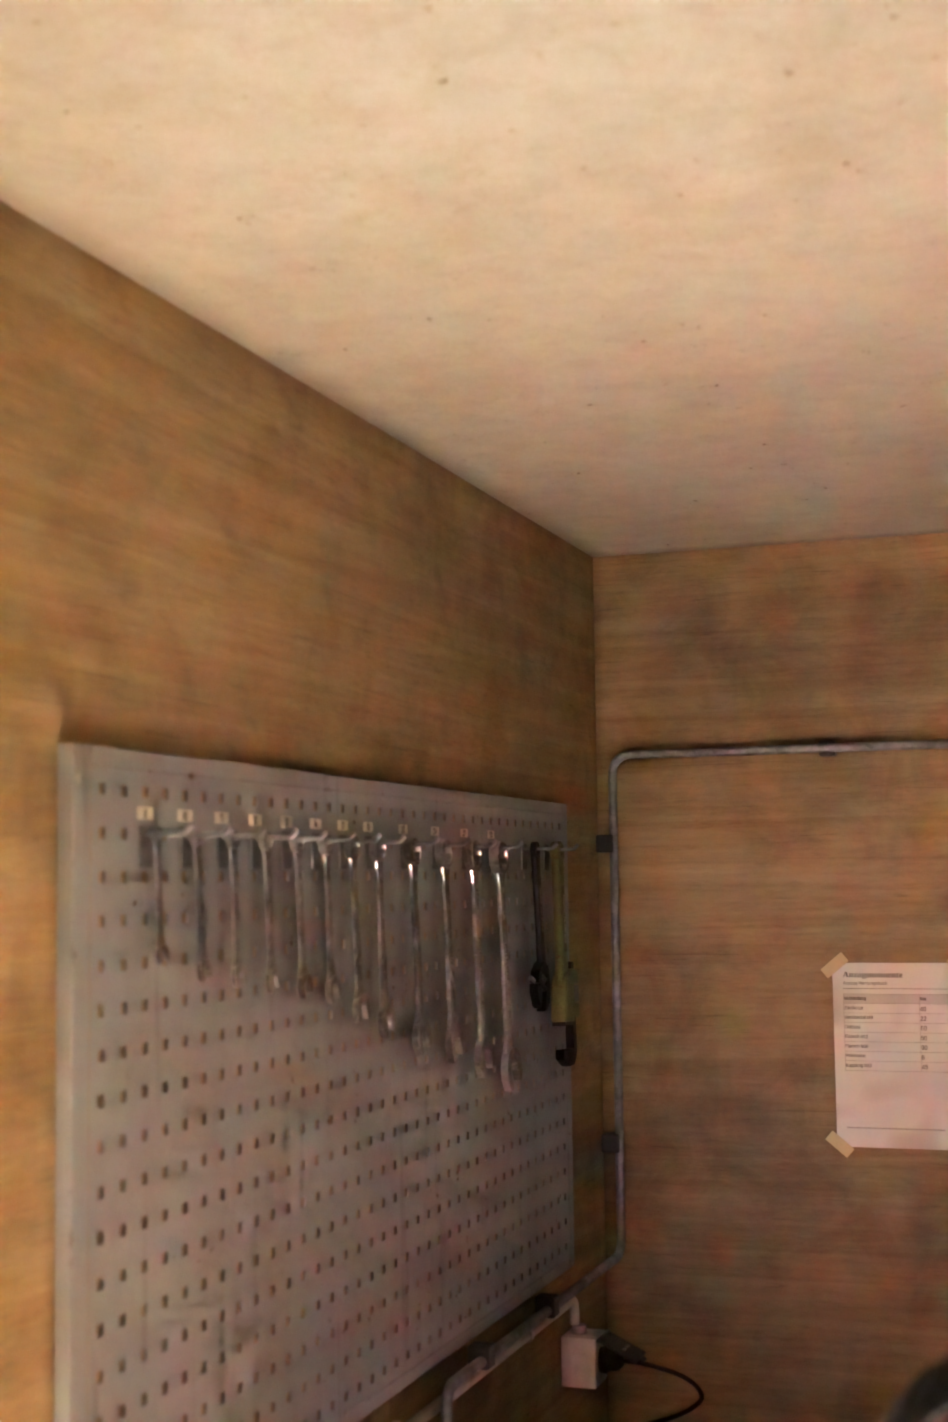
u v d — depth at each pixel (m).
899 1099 3.025
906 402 2.226
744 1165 3.100
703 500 2.788
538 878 2.746
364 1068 2.148
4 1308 1.474
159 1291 1.675
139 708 1.718
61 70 1.290
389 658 2.322
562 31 1.241
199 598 1.841
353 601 2.218
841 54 1.281
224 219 1.584
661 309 1.850
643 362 2.039
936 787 3.048
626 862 3.205
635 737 3.217
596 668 3.249
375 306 1.828
